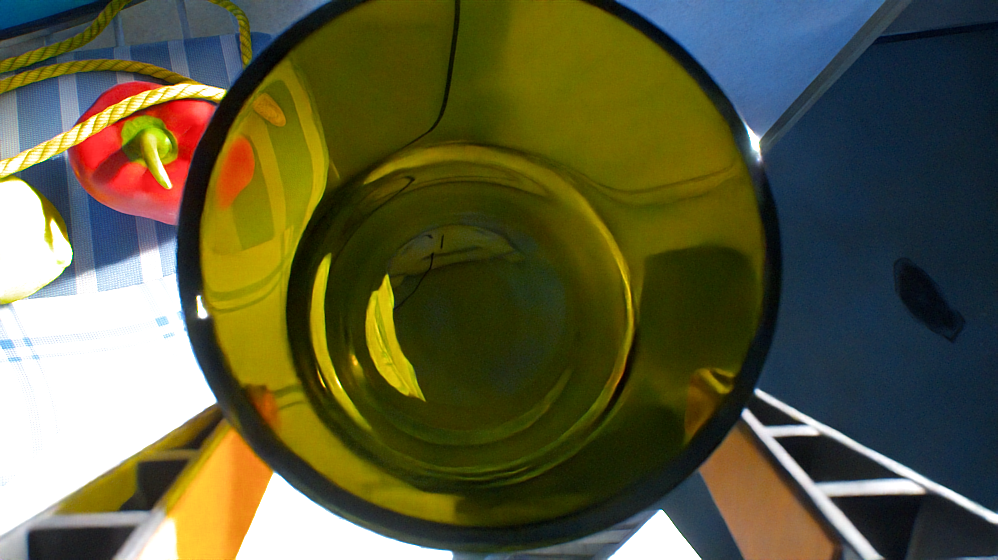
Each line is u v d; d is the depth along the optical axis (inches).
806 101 56.14
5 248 11.54
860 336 57.66
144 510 3.10
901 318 59.27
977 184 68.46
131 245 14.22
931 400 56.07
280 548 12.10
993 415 56.49
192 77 16.38
